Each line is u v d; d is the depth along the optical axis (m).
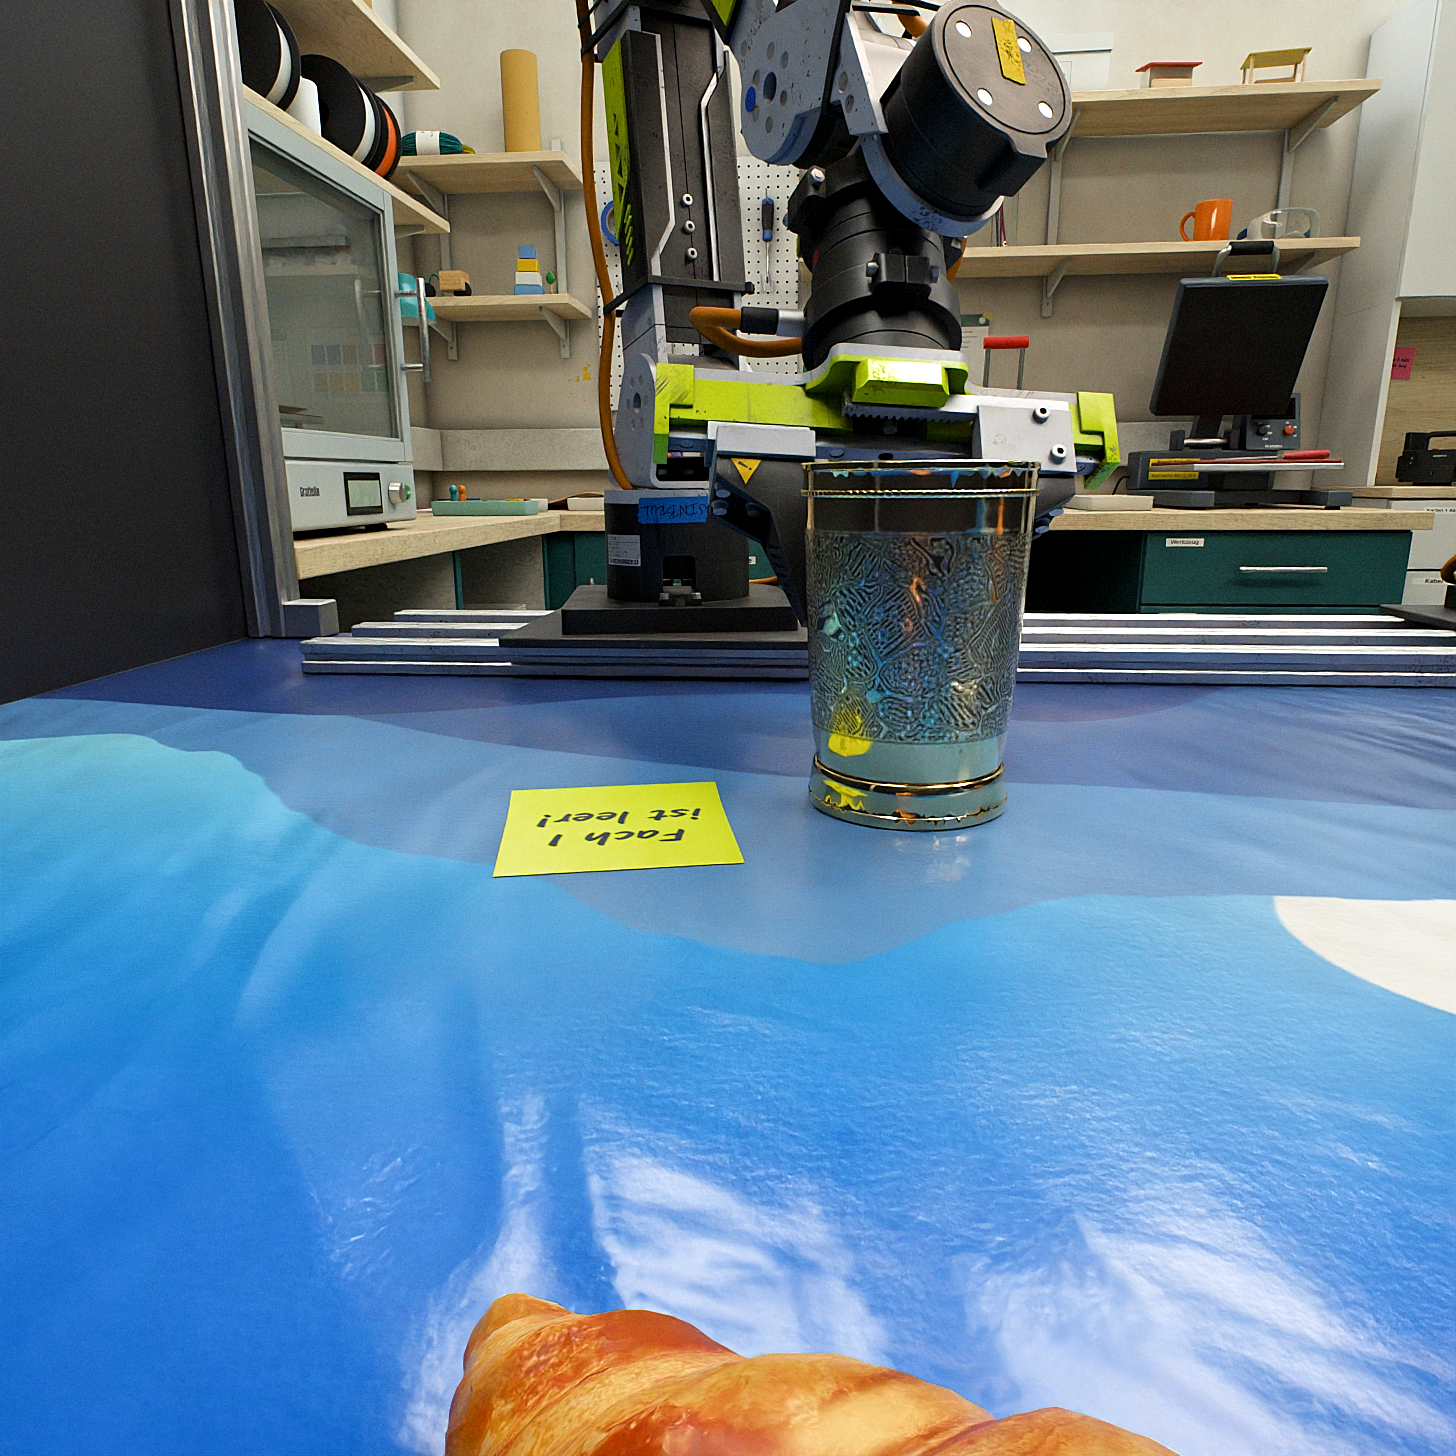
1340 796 0.366
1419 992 0.226
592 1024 0.215
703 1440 0.086
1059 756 0.421
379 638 0.617
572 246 2.669
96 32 0.591
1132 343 2.595
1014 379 2.643
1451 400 2.537
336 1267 0.149
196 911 0.273
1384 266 2.304
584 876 0.296
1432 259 2.221
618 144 0.575
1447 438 2.560
